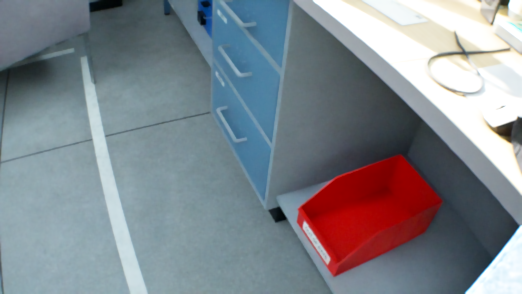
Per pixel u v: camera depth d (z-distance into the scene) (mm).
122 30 2331
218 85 1485
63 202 1391
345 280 1093
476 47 647
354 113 1194
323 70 1031
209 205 1452
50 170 1494
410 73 550
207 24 1977
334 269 1081
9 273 1146
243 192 1508
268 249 1339
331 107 1135
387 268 1127
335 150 1272
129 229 1343
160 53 2156
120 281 1197
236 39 1220
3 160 1503
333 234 1200
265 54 1059
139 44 2216
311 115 1122
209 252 1312
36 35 1525
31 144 1586
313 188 1332
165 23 2416
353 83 1108
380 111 1240
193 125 1752
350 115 1192
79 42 2212
